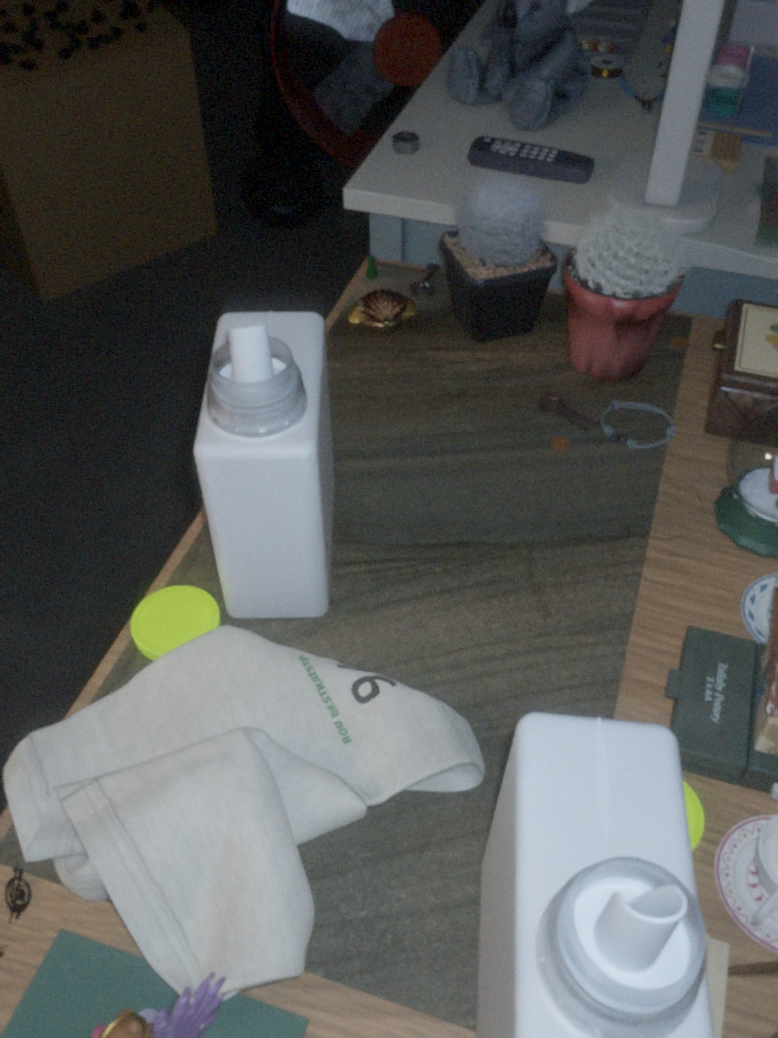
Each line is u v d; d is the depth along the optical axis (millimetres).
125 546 1768
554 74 1239
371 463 809
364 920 545
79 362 2153
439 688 654
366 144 2624
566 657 671
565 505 774
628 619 694
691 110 988
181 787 552
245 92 3163
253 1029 504
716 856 565
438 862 569
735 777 598
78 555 1753
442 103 1309
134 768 579
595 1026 350
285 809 565
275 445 579
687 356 914
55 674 1573
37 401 2058
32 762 599
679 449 823
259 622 693
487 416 851
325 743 611
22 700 1538
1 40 2051
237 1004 512
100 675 663
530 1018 357
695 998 363
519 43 1239
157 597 693
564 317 956
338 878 562
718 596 711
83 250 2305
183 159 2345
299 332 658
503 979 408
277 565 650
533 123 1233
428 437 832
